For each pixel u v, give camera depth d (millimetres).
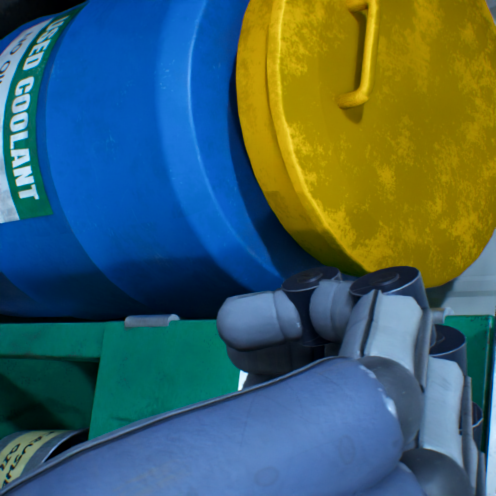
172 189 979
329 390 135
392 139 967
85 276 1199
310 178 887
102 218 1085
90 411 1539
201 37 974
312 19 896
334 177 904
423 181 999
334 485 132
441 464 150
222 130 987
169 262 1064
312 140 887
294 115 876
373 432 134
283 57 872
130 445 126
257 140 915
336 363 140
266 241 1022
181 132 963
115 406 955
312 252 978
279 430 130
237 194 996
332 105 905
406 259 976
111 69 1031
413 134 992
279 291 194
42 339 1115
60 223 1147
